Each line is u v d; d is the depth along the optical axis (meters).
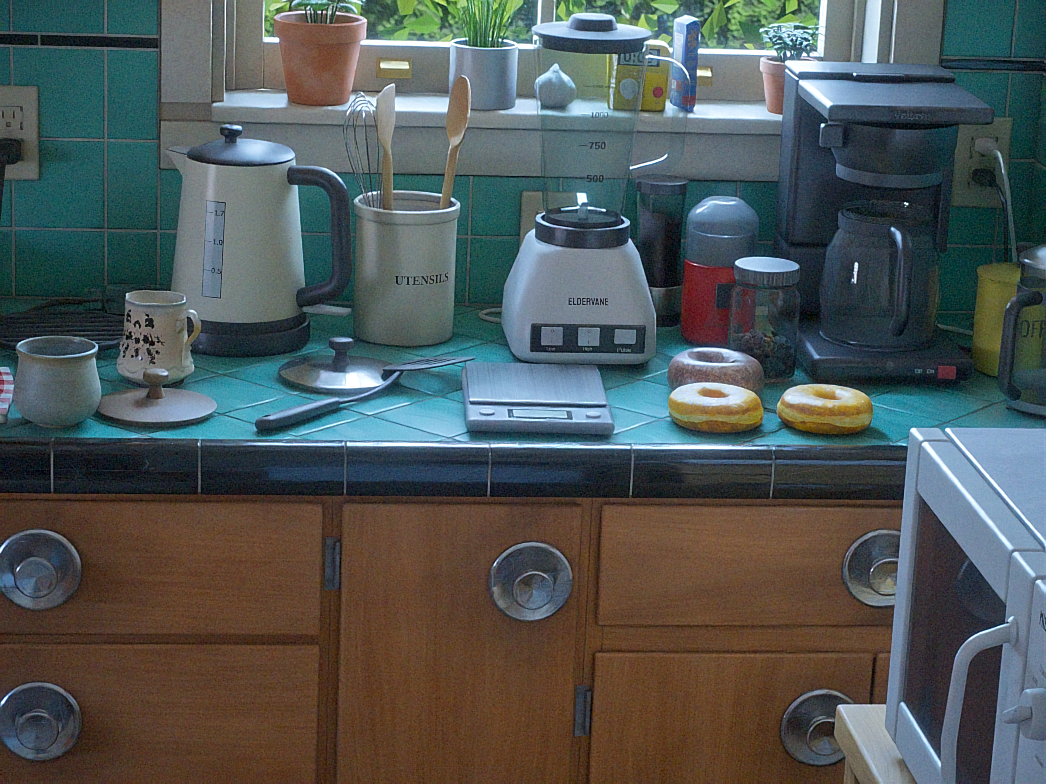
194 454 2.735
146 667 2.812
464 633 2.839
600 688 2.872
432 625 2.832
